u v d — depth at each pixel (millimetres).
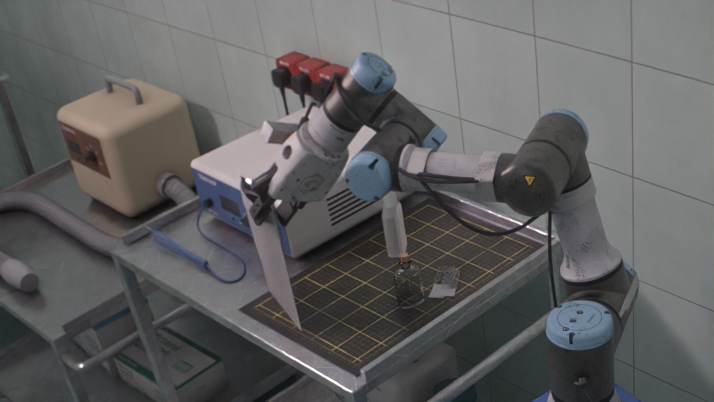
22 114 3372
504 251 1834
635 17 1558
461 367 2390
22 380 2716
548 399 1493
